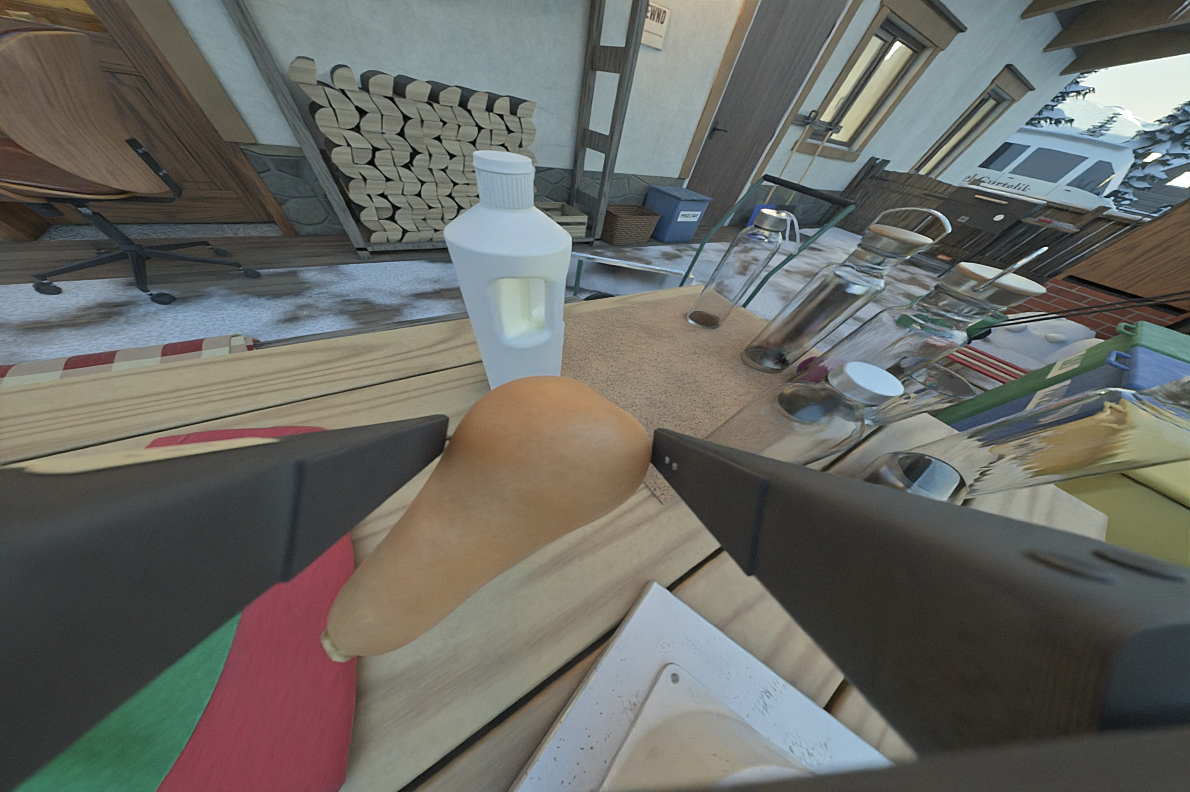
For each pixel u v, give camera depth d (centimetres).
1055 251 333.9
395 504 25.5
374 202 169.7
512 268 19.1
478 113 159.1
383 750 16.4
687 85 230.5
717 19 205.3
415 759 16.4
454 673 18.9
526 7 161.5
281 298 146.2
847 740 18.7
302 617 18.7
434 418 9.3
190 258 139.8
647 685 19.1
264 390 31.6
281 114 152.7
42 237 152.0
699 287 68.4
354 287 162.2
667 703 18.3
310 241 191.4
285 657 17.5
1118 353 83.2
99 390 28.8
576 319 50.3
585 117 210.0
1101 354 102.4
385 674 18.5
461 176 178.6
